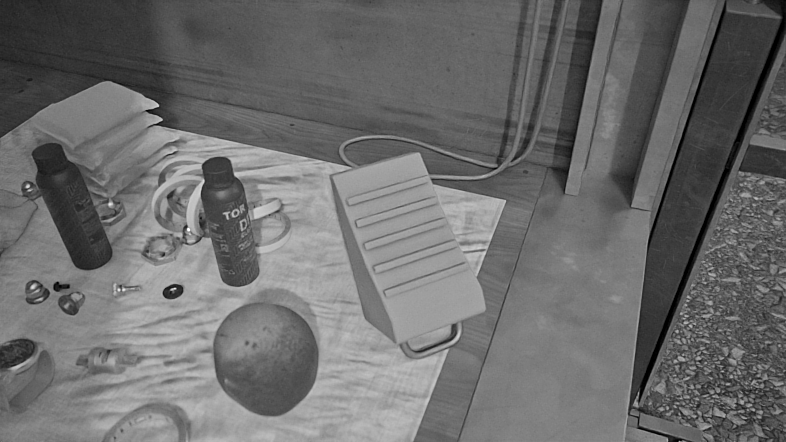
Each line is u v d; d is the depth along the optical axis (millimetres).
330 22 1005
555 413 693
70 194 783
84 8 1163
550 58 917
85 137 922
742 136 859
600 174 1015
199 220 918
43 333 779
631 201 949
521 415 692
